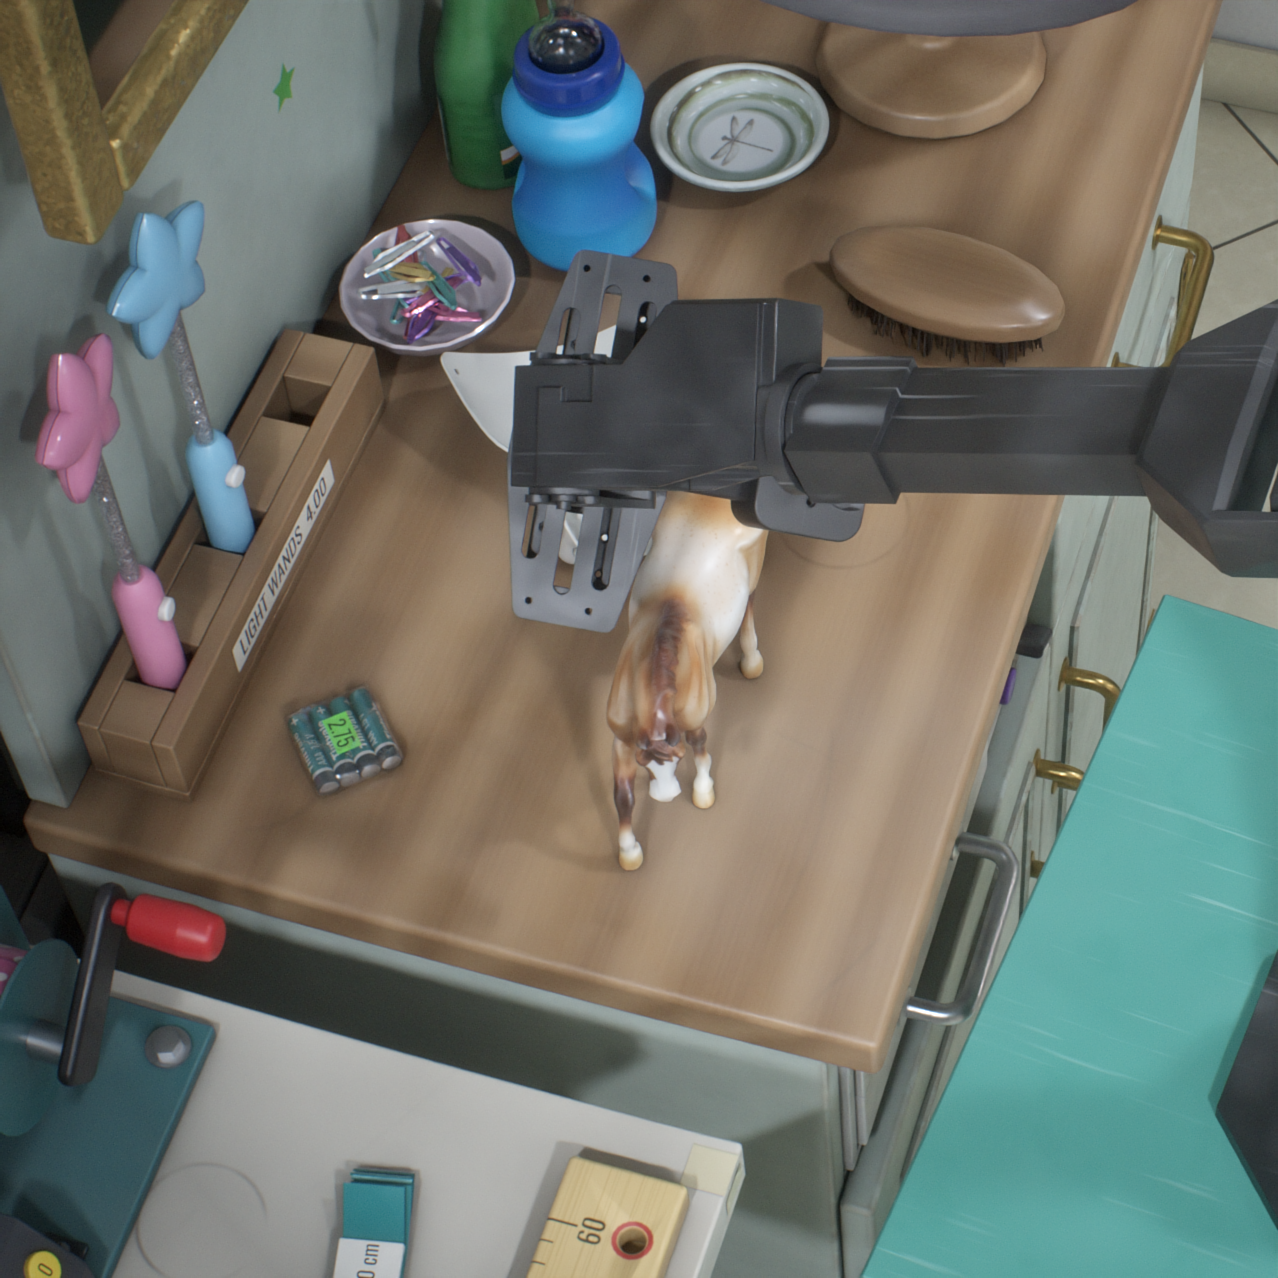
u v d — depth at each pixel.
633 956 1.303
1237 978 1.305
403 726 1.374
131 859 1.330
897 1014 1.309
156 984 1.215
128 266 1.230
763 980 1.298
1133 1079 1.273
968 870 1.565
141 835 1.331
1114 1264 1.218
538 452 1.068
